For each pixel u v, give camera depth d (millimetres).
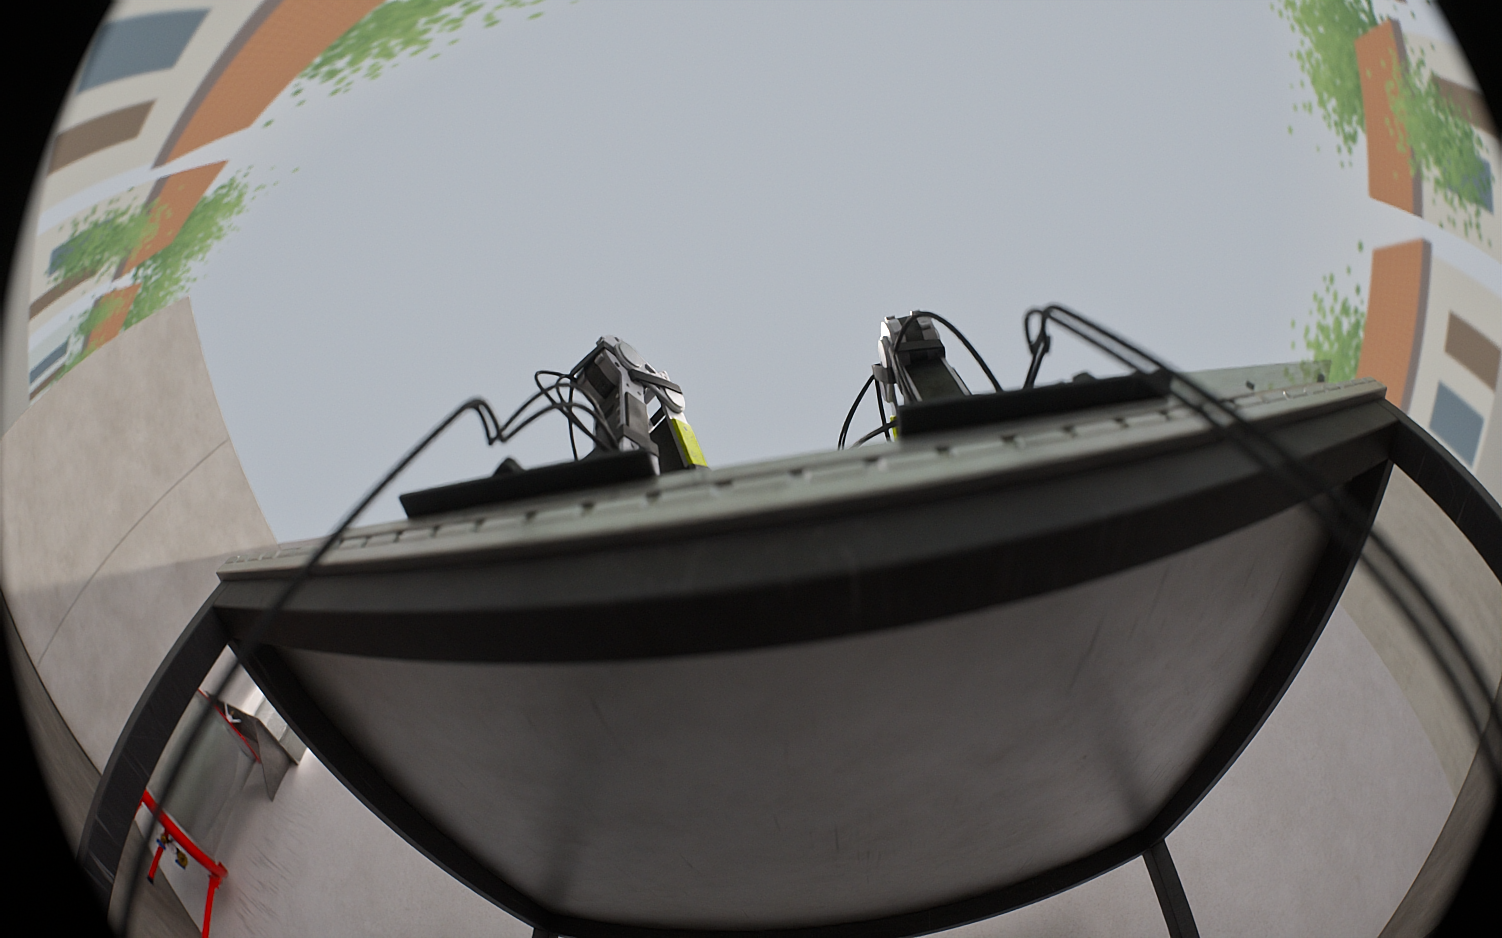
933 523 220
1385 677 559
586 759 347
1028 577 211
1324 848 379
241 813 753
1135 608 287
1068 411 291
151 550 1054
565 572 233
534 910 627
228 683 80
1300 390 232
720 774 353
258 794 859
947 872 524
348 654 242
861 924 635
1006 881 600
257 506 2059
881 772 360
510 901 577
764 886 506
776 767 349
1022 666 304
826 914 596
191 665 192
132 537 901
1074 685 323
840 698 307
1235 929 404
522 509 299
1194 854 613
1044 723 345
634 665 289
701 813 390
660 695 303
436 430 233
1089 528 199
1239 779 692
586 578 227
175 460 1320
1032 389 284
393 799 430
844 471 251
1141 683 337
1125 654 312
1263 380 2261
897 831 427
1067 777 408
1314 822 455
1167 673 336
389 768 405
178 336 1301
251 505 2002
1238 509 201
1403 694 456
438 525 303
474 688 309
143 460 1035
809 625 218
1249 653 351
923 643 285
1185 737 419
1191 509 198
